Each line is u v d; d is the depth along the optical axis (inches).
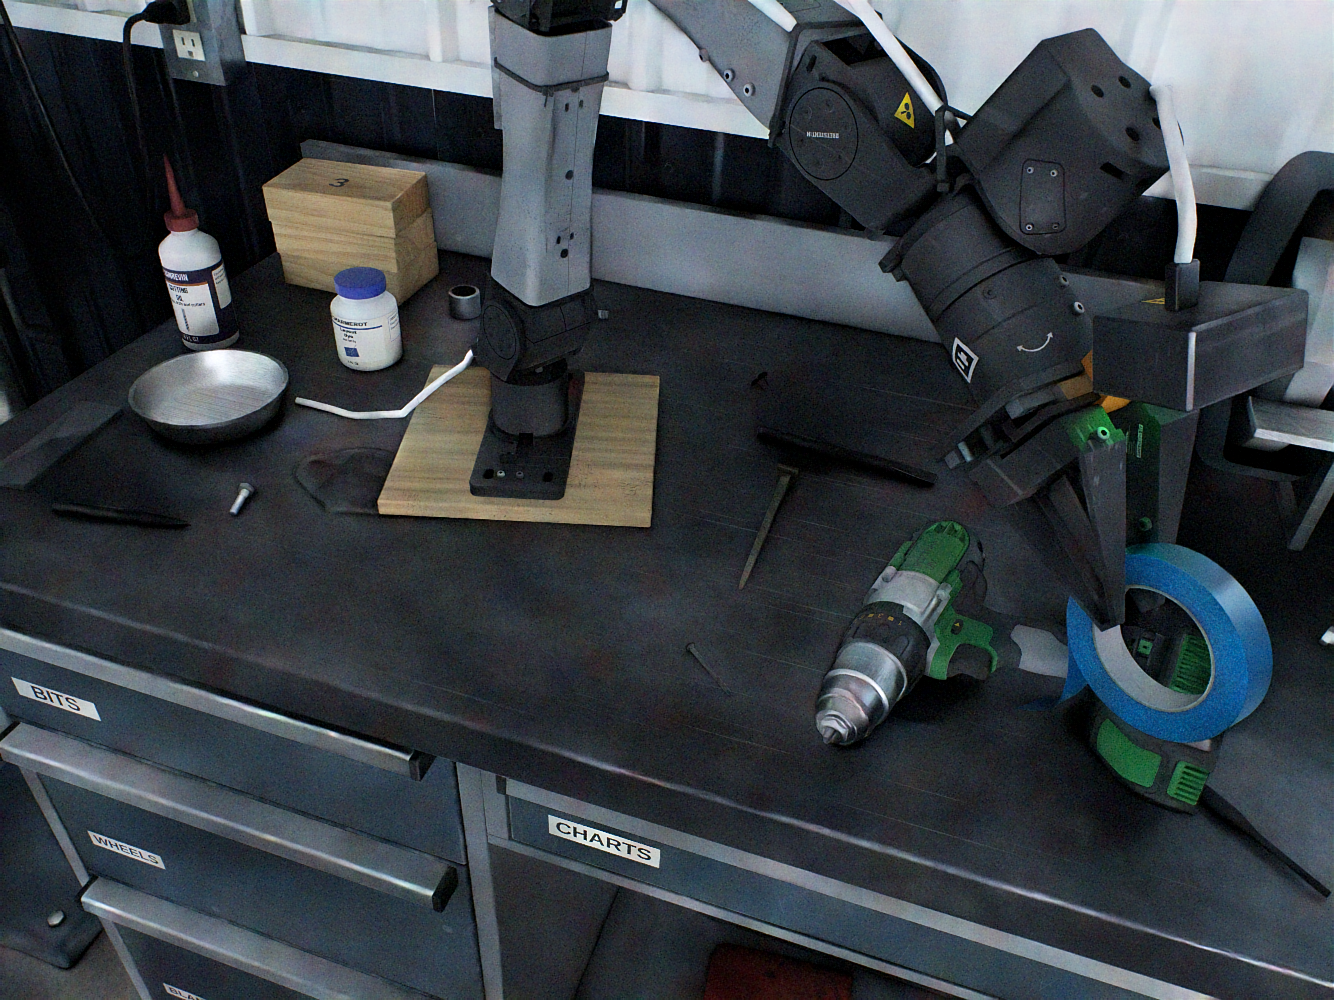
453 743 26.29
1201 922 22.22
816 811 24.04
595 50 25.88
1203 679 24.07
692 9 20.93
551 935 41.47
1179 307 15.38
